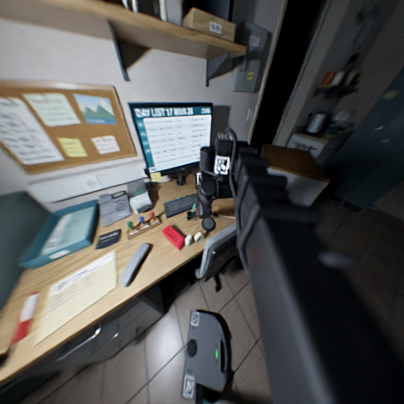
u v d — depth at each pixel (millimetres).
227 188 242
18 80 413
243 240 111
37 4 278
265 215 86
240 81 797
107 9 310
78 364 547
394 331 933
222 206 760
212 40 462
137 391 707
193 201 767
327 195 2154
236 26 679
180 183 917
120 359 787
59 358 432
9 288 428
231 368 779
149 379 738
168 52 585
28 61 411
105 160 667
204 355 709
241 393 715
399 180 1475
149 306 645
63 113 501
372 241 1520
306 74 1348
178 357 802
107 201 667
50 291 415
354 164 1769
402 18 1420
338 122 1897
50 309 382
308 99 1471
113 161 703
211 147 239
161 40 447
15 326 358
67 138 545
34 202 590
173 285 1096
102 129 593
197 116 650
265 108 3176
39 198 572
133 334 753
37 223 578
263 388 730
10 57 391
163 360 791
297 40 2293
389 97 1405
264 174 123
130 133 676
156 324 911
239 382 742
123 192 720
